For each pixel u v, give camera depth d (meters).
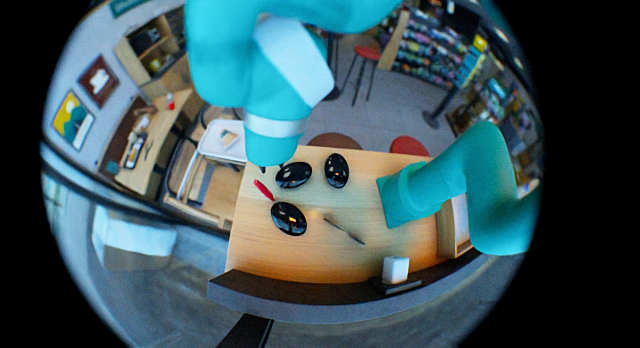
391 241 0.256
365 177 0.336
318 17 0.057
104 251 0.295
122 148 1.001
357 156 0.363
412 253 0.231
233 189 0.850
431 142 1.548
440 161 0.156
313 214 0.304
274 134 0.140
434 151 1.479
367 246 0.260
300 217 0.281
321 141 0.744
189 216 1.284
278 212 0.286
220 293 0.148
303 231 0.271
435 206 0.212
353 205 0.307
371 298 0.140
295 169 0.327
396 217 0.262
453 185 0.128
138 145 0.848
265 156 0.171
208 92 0.087
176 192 0.687
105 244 0.328
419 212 0.213
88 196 0.236
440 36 1.288
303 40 0.086
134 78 0.985
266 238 0.284
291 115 0.130
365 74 2.277
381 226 0.277
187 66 1.457
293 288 0.198
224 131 0.731
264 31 0.078
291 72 0.101
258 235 0.287
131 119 1.099
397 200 0.242
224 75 0.074
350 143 0.731
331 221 0.294
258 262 0.259
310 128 1.726
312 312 0.134
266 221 0.302
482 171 0.070
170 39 1.157
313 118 1.798
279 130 0.138
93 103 0.501
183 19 1.385
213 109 0.923
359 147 0.719
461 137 0.116
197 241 1.159
